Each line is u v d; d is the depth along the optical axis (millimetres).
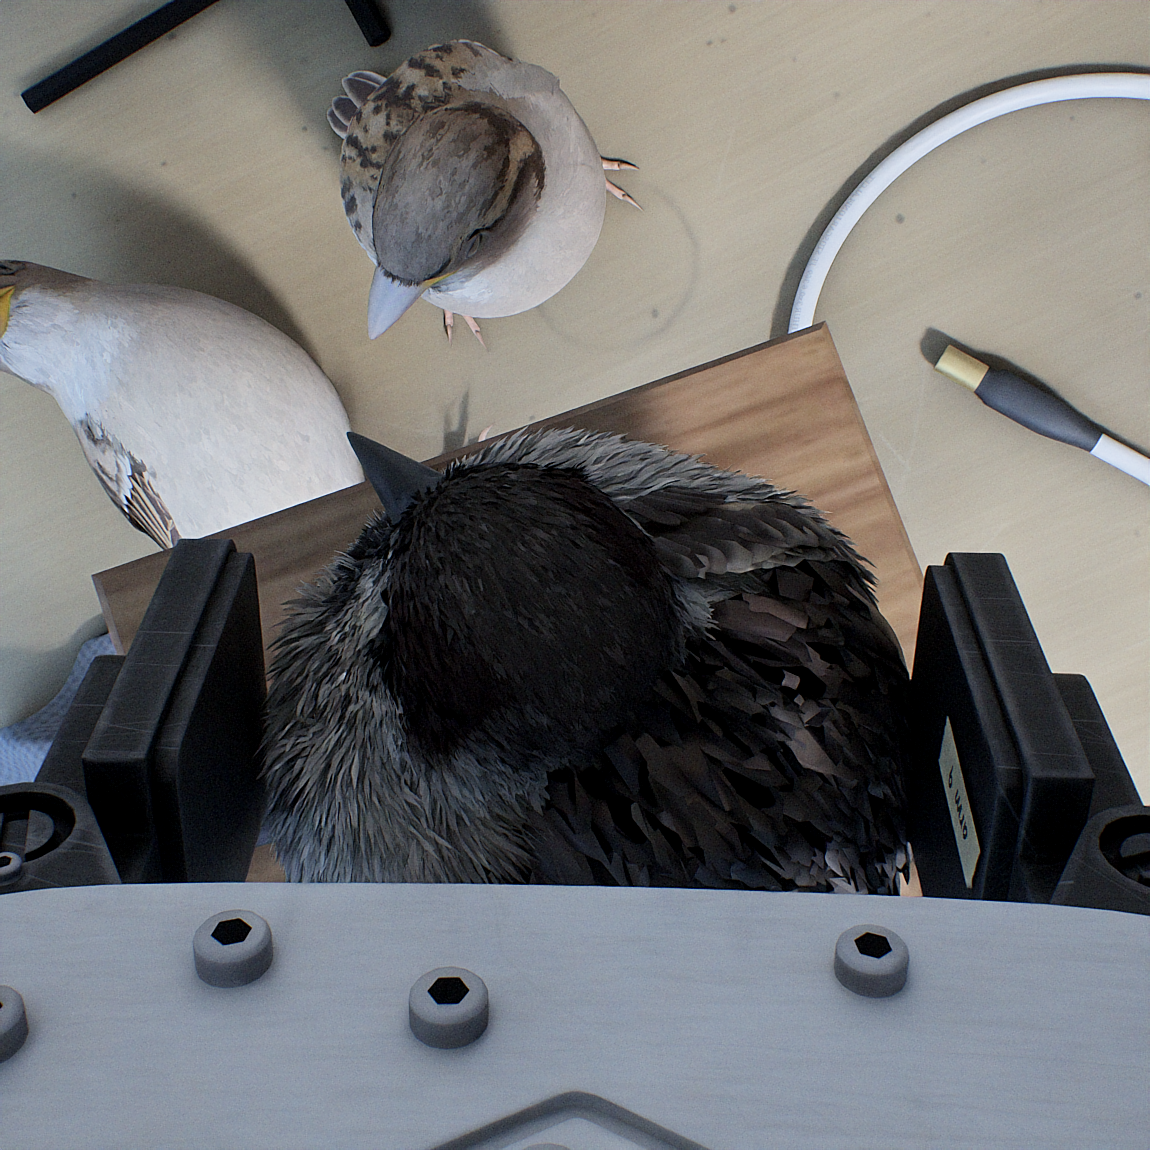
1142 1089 98
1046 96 467
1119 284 470
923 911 110
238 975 103
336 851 166
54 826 143
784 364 254
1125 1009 104
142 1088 97
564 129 398
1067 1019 103
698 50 484
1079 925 110
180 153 503
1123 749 472
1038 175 473
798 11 480
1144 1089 98
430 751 160
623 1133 95
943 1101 97
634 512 171
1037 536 474
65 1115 96
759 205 482
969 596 167
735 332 484
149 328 441
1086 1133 96
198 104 502
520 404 492
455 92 394
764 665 167
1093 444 464
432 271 364
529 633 150
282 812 172
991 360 475
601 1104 96
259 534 251
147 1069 98
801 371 253
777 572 172
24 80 509
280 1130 94
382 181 361
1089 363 472
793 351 254
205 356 439
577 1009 102
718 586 172
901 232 477
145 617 163
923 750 177
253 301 501
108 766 144
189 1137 94
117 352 439
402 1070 98
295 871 171
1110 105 470
